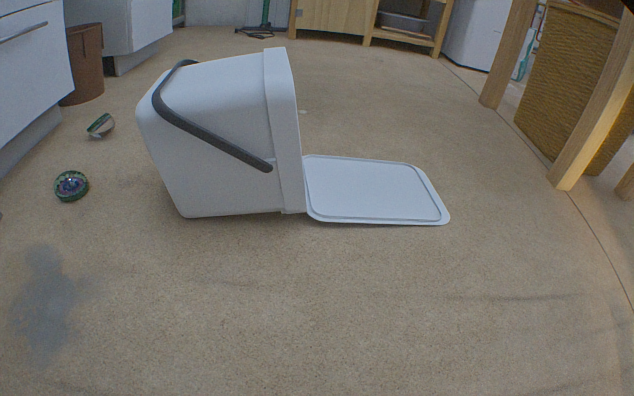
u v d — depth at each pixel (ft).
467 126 3.000
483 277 1.584
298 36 5.342
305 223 1.781
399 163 2.256
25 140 2.015
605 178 2.698
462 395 1.076
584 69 1.990
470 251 1.722
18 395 0.803
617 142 2.259
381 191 1.993
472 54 4.787
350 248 1.674
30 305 1.165
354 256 1.636
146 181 1.923
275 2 5.449
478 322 1.368
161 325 1.238
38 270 1.320
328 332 1.304
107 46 3.000
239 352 1.195
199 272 1.473
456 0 4.658
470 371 1.167
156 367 1.086
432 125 2.889
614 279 1.594
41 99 1.858
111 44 2.987
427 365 1.196
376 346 1.264
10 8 1.129
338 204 1.836
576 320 1.357
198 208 1.602
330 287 1.484
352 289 1.484
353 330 1.319
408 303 1.442
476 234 1.832
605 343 1.215
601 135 1.870
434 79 4.112
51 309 1.177
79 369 0.998
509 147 2.791
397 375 1.159
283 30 5.570
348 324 1.341
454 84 4.090
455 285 1.536
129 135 2.319
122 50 3.066
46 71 1.805
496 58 3.151
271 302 1.395
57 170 1.932
